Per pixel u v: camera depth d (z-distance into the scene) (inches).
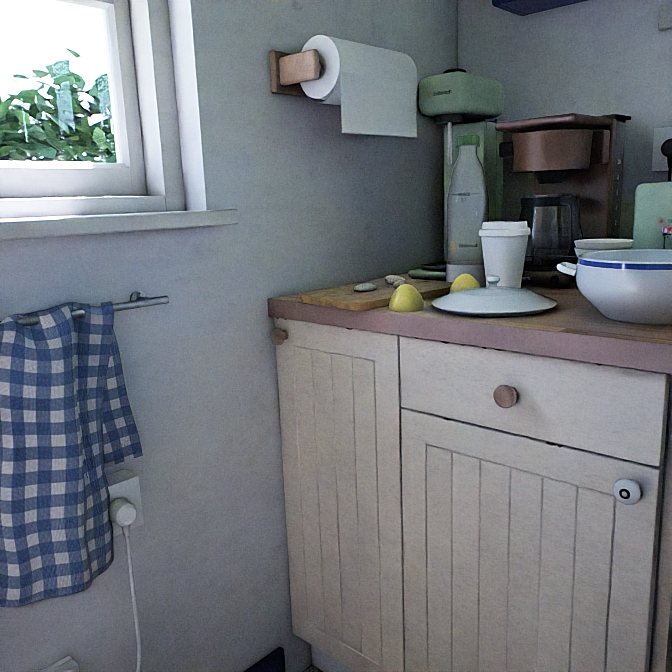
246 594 49.93
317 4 48.16
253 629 50.94
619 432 32.00
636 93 52.00
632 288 32.32
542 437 34.94
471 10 60.31
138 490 39.88
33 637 37.76
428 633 43.38
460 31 61.44
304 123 48.60
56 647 38.89
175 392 42.98
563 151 46.29
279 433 50.50
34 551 34.08
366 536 45.80
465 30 61.08
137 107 43.37
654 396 30.54
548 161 46.66
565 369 33.33
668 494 31.69
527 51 57.41
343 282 53.89
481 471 38.06
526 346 34.09
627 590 33.21
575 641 35.82
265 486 50.07
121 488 39.00
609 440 32.42
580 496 34.05
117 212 40.99
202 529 46.02
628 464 31.98
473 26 60.46
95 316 35.76
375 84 46.01
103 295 38.45
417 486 41.68
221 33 42.33
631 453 31.78
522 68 58.00
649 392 30.66
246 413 47.77
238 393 46.98
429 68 59.05
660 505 31.89
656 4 49.90
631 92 52.24
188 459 44.40
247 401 47.70
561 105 56.23
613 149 49.20
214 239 43.84
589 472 33.46
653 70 50.87
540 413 34.76
